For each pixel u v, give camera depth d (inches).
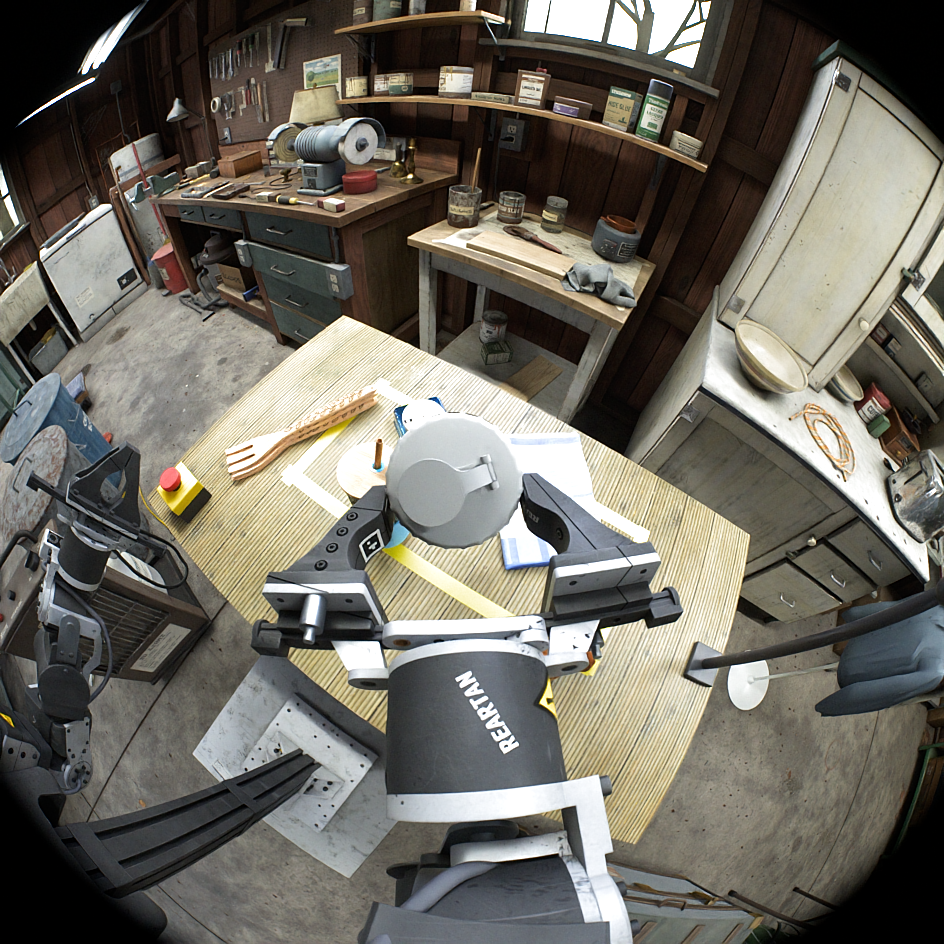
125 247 66.32
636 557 5.06
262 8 22.36
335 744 22.61
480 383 28.10
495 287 38.88
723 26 11.53
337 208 34.47
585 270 33.29
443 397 27.02
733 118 22.62
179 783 27.21
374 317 57.43
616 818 13.29
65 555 7.34
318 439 24.14
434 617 19.07
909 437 23.60
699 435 32.86
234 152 58.38
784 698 40.90
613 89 24.42
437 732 3.20
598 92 28.22
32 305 44.77
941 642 11.45
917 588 40.89
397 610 19.05
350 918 20.71
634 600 5.03
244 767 19.83
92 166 44.95
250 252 49.23
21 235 33.66
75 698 6.26
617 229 36.27
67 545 7.45
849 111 7.73
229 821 8.58
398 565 20.37
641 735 16.07
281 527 20.66
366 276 49.80
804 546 32.84
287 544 20.17
